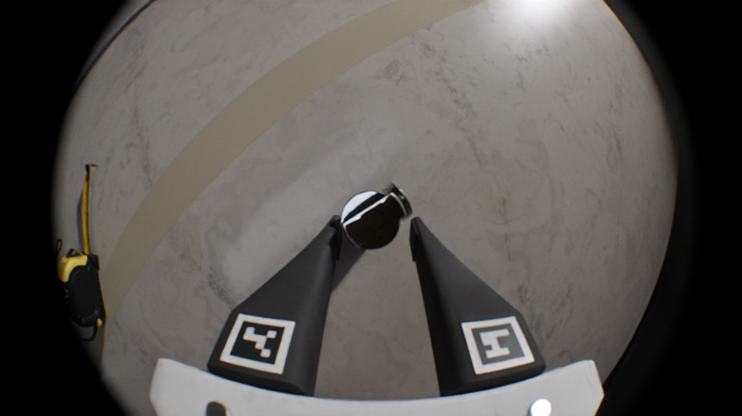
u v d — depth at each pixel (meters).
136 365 0.132
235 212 0.159
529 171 0.186
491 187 0.181
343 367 0.161
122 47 0.143
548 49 0.202
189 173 0.155
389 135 0.174
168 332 0.144
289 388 0.052
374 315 0.166
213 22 0.162
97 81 0.136
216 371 0.052
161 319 0.144
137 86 0.149
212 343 0.150
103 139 0.141
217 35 0.162
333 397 0.158
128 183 0.146
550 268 0.184
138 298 0.142
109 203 0.141
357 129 0.171
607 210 0.199
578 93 0.203
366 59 0.175
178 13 0.156
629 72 0.239
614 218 0.200
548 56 0.201
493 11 0.196
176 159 0.154
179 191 0.154
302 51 0.170
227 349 0.055
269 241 0.161
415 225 0.131
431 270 0.096
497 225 0.180
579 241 0.190
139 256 0.145
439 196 0.175
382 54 0.177
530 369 0.052
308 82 0.169
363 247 0.124
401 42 0.180
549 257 0.185
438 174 0.176
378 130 0.173
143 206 0.148
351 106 0.172
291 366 0.055
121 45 0.143
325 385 0.158
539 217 0.185
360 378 0.162
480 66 0.187
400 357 0.166
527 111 0.190
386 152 0.173
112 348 0.126
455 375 0.056
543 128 0.191
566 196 0.190
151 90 0.152
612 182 0.203
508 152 0.184
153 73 0.152
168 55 0.155
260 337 0.061
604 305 0.194
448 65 0.183
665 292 0.430
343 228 0.109
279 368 0.053
